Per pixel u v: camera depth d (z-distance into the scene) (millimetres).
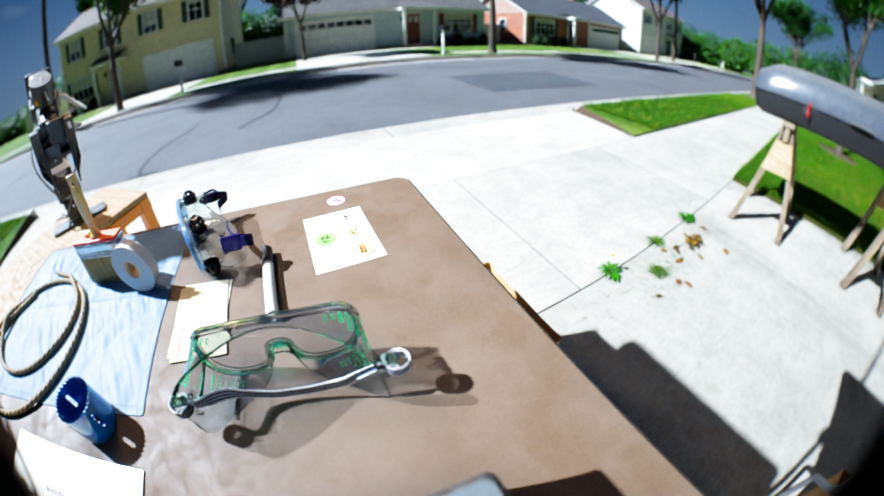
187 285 324
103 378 162
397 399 224
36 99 251
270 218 485
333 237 439
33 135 233
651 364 820
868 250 532
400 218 486
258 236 438
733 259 1196
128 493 71
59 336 169
